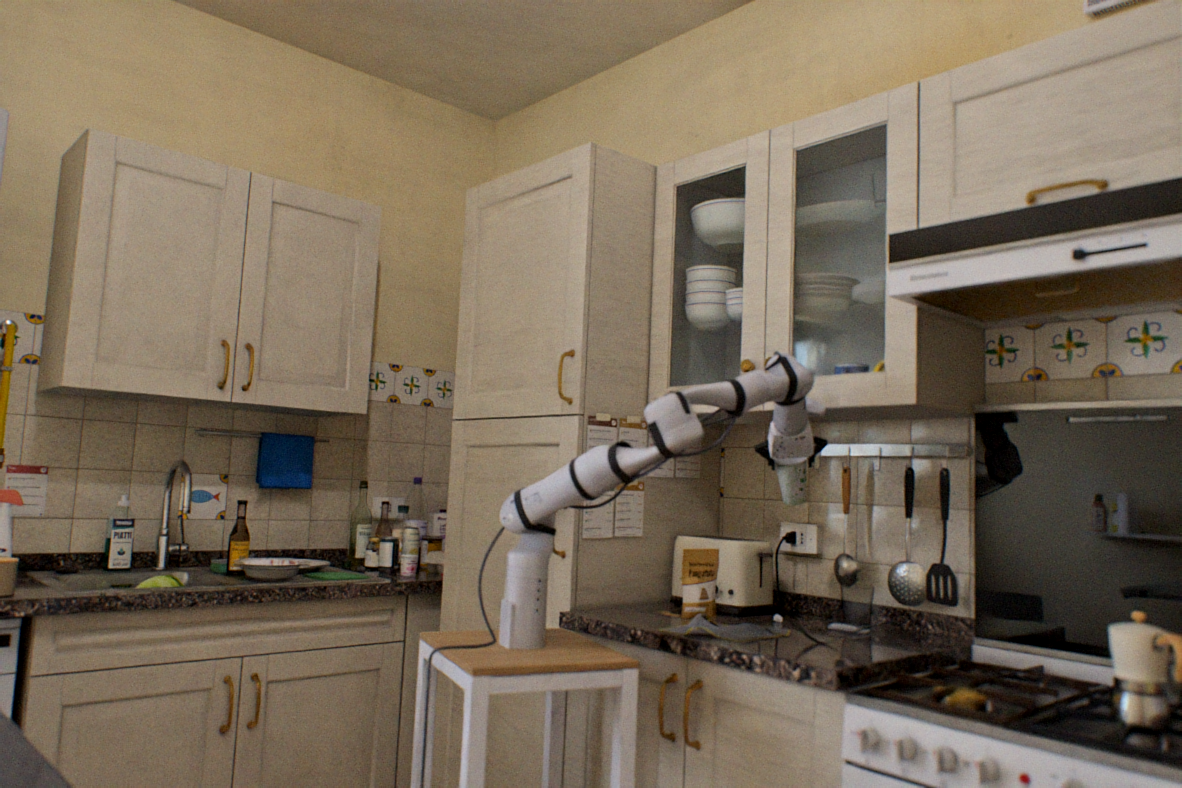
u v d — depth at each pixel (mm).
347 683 2599
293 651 2501
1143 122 1601
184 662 2299
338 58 3271
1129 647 1389
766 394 1797
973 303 1862
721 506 2655
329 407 2865
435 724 2640
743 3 2782
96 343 2421
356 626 2630
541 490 1856
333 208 2907
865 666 1693
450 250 3602
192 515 2881
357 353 2940
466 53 3189
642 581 2424
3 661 2055
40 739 2076
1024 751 1396
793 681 1692
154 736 2242
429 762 1972
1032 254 1600
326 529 3187
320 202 2878
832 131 2099
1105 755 1309
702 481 2610
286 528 3088
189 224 2600
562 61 3217
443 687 2629
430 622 2791
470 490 2631
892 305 1936
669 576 2497
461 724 2545
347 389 2913
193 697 2313
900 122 1967
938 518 2150
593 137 3285
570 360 2345
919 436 2208
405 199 3473
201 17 2978
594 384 2339
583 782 2149
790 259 2152
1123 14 1644
